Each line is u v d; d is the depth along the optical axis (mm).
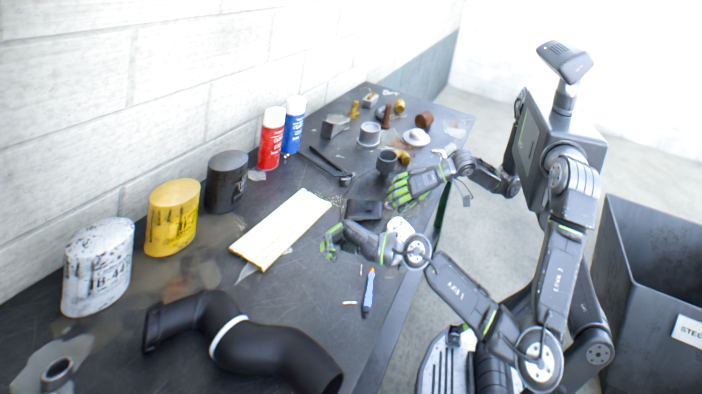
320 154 1227
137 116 796
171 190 783
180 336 644
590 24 3929
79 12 648
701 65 3686
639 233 1782
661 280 1763
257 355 599
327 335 696
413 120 1624
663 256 1758
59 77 643
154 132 844
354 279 820
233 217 914
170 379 584
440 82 3988
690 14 3672
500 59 4221
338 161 1224
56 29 622
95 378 567
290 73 1298
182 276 746
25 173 629
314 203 1008
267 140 1085
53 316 633
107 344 611
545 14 4045
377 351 1249
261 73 1150
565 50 941
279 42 1198
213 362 618
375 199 1084
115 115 753
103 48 699
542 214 917
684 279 1738
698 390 1279
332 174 1127
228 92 1035
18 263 650
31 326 613
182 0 832
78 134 693
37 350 585
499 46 4209
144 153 832
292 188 1056
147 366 594
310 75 1428
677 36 3720
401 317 1380
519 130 1120
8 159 602
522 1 4096
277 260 825
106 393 553
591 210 734
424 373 1174
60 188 685
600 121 3988
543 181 881
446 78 4283
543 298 673
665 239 1755
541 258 723
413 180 1001
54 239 697
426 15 2814
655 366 1309
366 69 1943
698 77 3702
